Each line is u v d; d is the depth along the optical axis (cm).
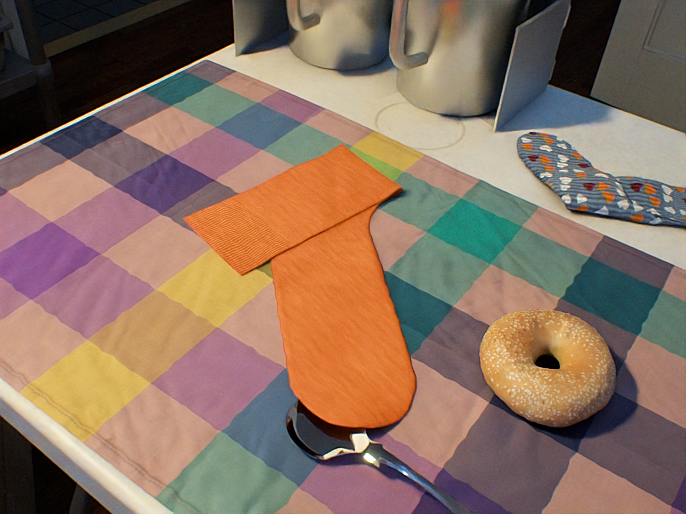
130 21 249.6
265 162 59.8
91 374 41.9
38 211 53.2
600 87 221.6
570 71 240.4
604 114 69.9
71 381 41.5
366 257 51.1
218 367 42.9
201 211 53.9
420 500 37.0
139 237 51.6
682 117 207.1
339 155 60.3
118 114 64.3
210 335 44.8
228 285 48.4
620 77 215.2
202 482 37.1
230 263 49.8
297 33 72.8
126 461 37.7
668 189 59.0
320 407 40.2
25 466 109.5
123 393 41.1
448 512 36.6
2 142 188.3
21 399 40.5
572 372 40.9
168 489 36.6
